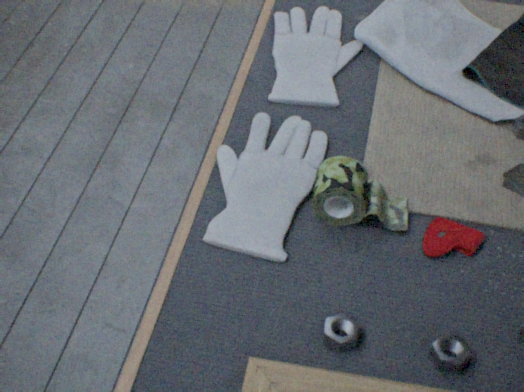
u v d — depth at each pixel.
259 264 0.816
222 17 2.842
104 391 1.734
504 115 0.989
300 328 0.760
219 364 0.728
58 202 2.145
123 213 2.124
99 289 1.936
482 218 0.870
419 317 0.775
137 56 2.649
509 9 1.189
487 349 0.750
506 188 0.905
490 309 0.785
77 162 2.263
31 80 2.533
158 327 0.755
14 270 1.970
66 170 2.237
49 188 2.183
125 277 1.966
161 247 2.041
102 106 2.450
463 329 0.766
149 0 2.907
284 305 0.779
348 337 0.735
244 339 0.749
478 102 0.999
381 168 0.923
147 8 2.867
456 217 0.869
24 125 2.371
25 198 2.158
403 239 0.849
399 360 0.738
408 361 0.738
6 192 2.165
